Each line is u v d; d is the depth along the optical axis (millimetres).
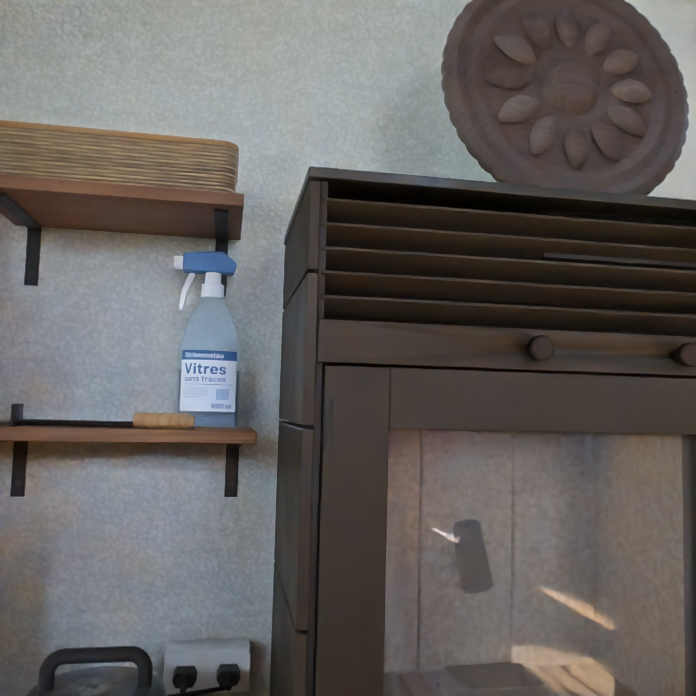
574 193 774
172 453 1072
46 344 1051
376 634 700
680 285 819
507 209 821
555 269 778
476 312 760
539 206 805
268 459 1098
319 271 724
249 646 1036
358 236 745
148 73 1110
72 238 1069
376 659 698
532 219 773
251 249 1118
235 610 1071
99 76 1095
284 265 1026
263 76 1143
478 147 928
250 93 1137
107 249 1077
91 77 1093
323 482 702
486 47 970
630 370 773
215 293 1037
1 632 1010
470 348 741
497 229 783
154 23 1117
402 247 765
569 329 813
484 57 967
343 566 699
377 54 1183
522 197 773
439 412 730
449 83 941
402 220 761
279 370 1112
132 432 906
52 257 1062
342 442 709
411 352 729
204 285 1040
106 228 1057
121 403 1064
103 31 1102
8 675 1007
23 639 1014
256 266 1118
